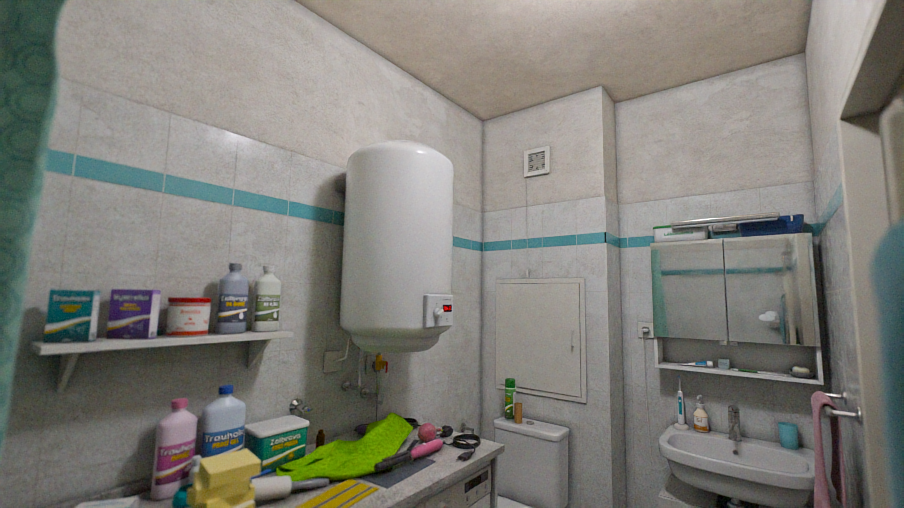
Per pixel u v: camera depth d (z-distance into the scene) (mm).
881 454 1030
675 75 2087
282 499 1098
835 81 1223
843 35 1080
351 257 1484
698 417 1927
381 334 1420
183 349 1230
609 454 1988
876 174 1083
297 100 1591
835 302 1424
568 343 2152
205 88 1326
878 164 1083
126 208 1138
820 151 1602
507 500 2007
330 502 1082
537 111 2425
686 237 1976
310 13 1659
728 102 2044
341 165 1743
